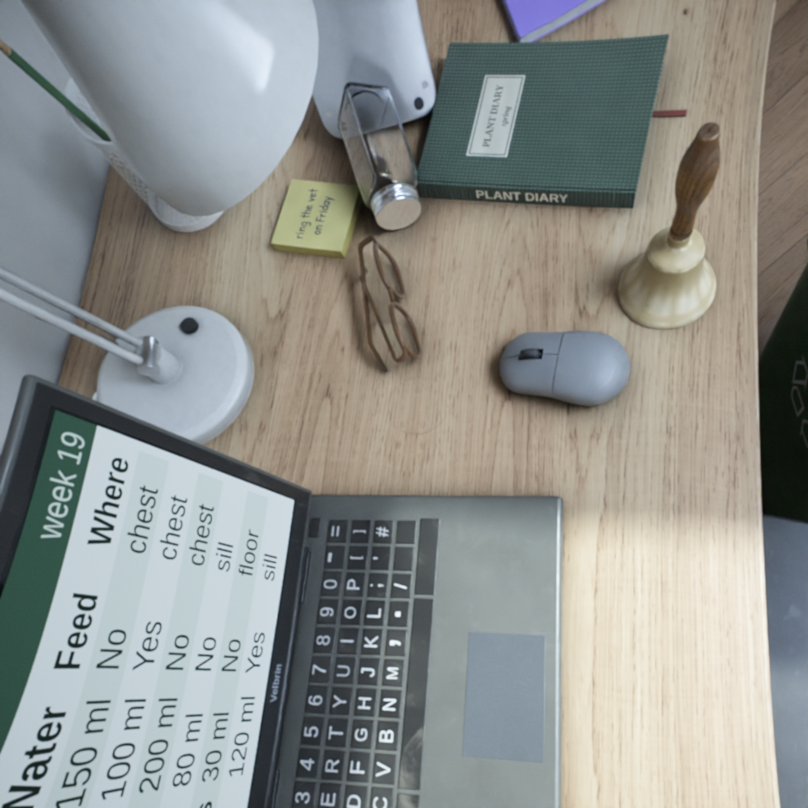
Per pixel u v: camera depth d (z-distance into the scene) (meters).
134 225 0.673
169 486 0.405
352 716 0.478
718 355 0.528
